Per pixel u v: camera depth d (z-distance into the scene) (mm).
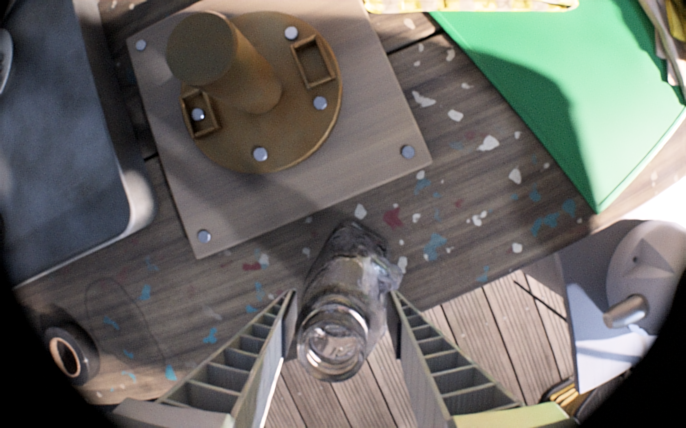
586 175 241
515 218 245
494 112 252
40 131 272
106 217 261
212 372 86
